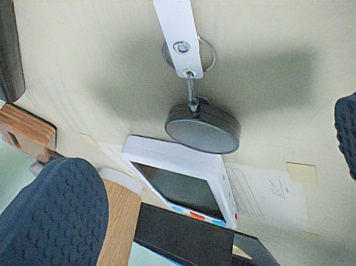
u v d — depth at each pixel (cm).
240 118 13.2
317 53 8.5
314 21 7.7
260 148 14.8
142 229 42.0
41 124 27.4
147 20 10.3
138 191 33.4
